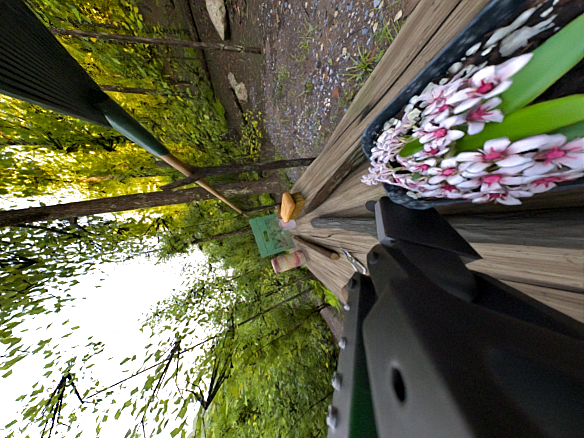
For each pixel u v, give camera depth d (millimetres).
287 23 1031
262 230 1074
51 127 4290
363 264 182
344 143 138
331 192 180
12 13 110
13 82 96
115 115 166
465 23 55
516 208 59
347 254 213
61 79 128
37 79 111
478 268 77
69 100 129
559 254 53
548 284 58
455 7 56
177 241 6357
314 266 454
